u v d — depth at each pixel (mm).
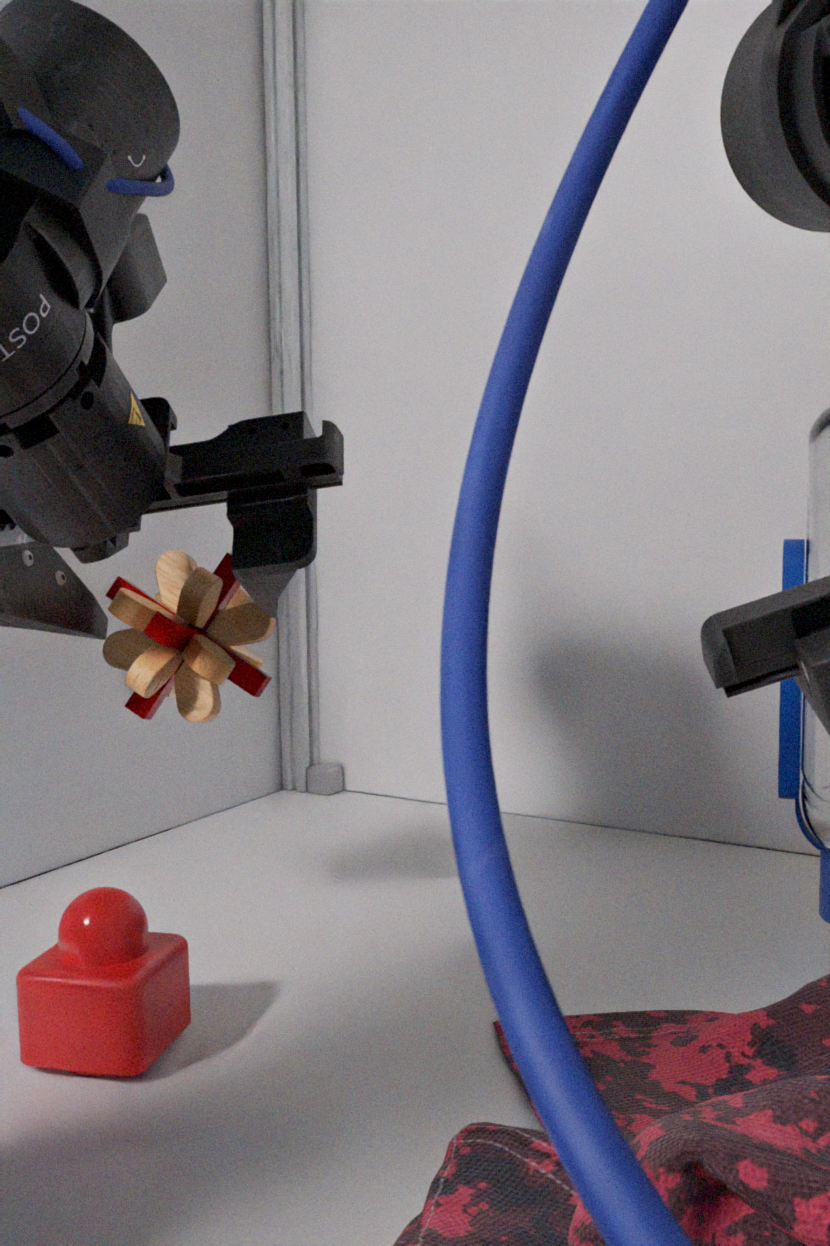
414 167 719
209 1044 417
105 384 345
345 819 719
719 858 629
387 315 739
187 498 398
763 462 625
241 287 739
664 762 671
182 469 390
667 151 636
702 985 463
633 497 666
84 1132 359
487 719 95
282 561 389
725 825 656
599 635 685
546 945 508
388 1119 364
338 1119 365
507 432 111
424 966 486
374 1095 379
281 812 738
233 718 750
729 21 612
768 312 616
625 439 665
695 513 648
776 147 250
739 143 282
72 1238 306
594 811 698
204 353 711
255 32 739
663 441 653
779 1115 276
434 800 756
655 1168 258
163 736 695
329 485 395
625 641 677
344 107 741
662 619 664
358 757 785
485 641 100
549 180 673
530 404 694
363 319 749
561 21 660
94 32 323
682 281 639
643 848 649
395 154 725
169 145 351
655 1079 382
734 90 280
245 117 735
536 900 566
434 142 710
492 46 684
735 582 640
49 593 443
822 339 603
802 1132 272
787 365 614
